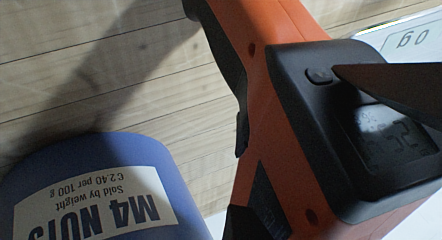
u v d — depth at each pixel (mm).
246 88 117
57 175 199
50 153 211
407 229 457
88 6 156
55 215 182
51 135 213
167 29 184
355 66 80
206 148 304
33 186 198
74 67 180
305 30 114
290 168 95
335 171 78
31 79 175
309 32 114
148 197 201
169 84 219
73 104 200
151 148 240
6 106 182
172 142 274
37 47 162
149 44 187
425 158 86
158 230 187
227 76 133
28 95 182
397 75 65
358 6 233
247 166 118
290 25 114
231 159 342
